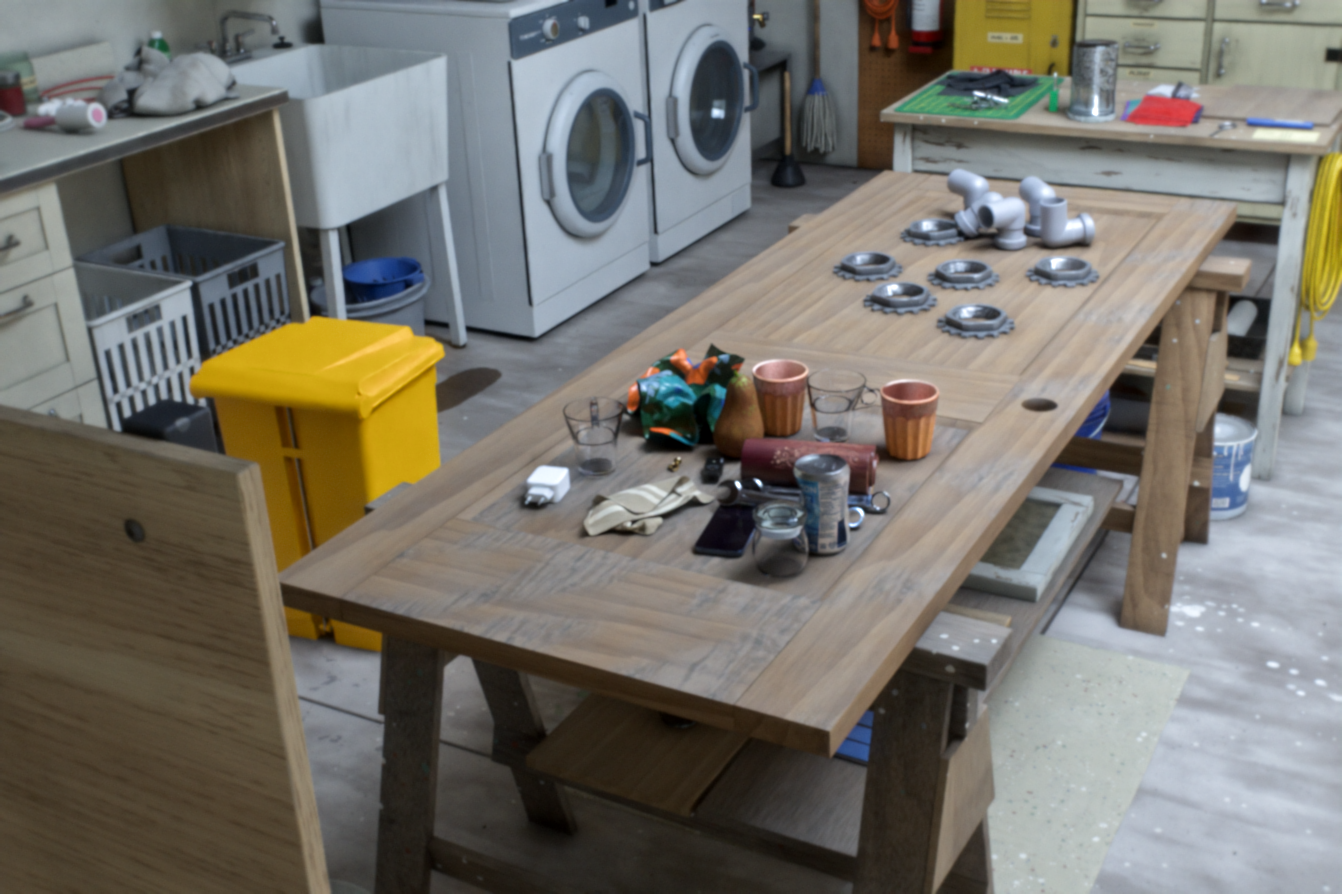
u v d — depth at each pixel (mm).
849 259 3012
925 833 1898
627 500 2146
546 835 2671
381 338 3143
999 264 2999
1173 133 3514
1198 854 2560
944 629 1886
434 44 4501
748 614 1869
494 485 2211
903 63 6107
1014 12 5373
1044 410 2408
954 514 2074
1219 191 3541
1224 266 3007
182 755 667
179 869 702
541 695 3051
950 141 3798
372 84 4125
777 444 2135
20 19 3909
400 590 1957
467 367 4604
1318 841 2577
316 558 2041
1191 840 2591
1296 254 3502
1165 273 2882
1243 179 3506
